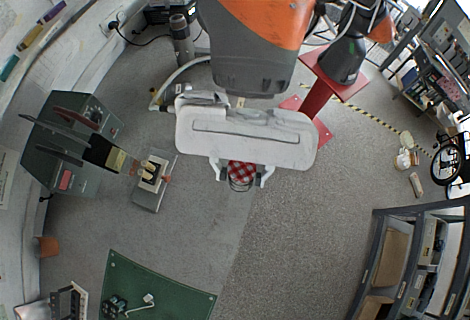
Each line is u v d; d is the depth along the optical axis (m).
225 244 0.456
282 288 1.211
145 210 0.479
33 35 0.153
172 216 0.475
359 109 1.539
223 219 0.471
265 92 0.181
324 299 1.165
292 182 1.392
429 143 1.453
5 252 0.257
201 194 0.486
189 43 0.479
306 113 1.153
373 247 1.136
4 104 0.135
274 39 0.139
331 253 1.256
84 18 0.350
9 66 0.130
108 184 0.497
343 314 1.110
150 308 0.412
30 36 0.147
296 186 1.385
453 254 1.047
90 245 0.455
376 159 1.419
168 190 0.490
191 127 0.242
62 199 0.489
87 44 0.435
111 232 0.465
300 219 1.328
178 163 0.506
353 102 1.558
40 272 0.420
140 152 0.517
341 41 0.555
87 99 0.341
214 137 0.244
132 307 0.411
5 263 0.245
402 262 1.015
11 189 0.305
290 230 1.312
